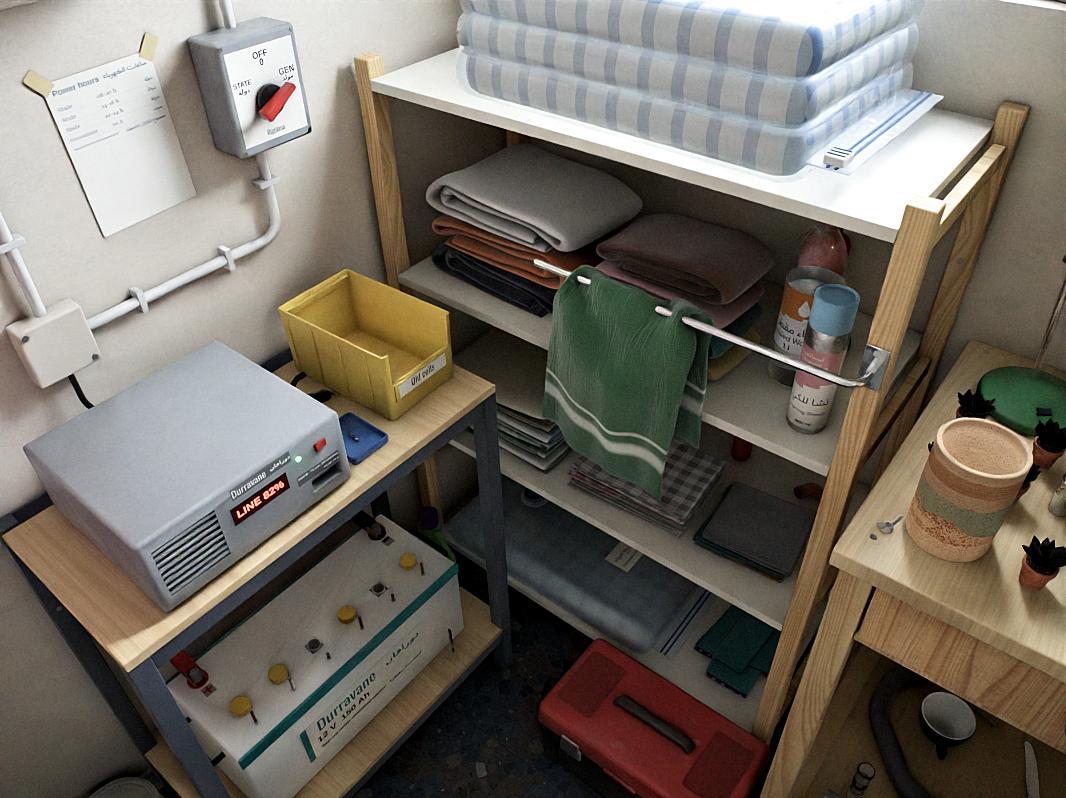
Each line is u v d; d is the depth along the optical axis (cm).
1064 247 114.2
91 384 117.9
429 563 158.2
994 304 124.7
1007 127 107.8
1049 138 108.5
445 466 200.1
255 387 112.3
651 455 122.5
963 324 129.4
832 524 115.2
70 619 126.6
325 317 137.6
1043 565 88.1
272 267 135.5
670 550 146.0
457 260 150.8
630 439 122.7
